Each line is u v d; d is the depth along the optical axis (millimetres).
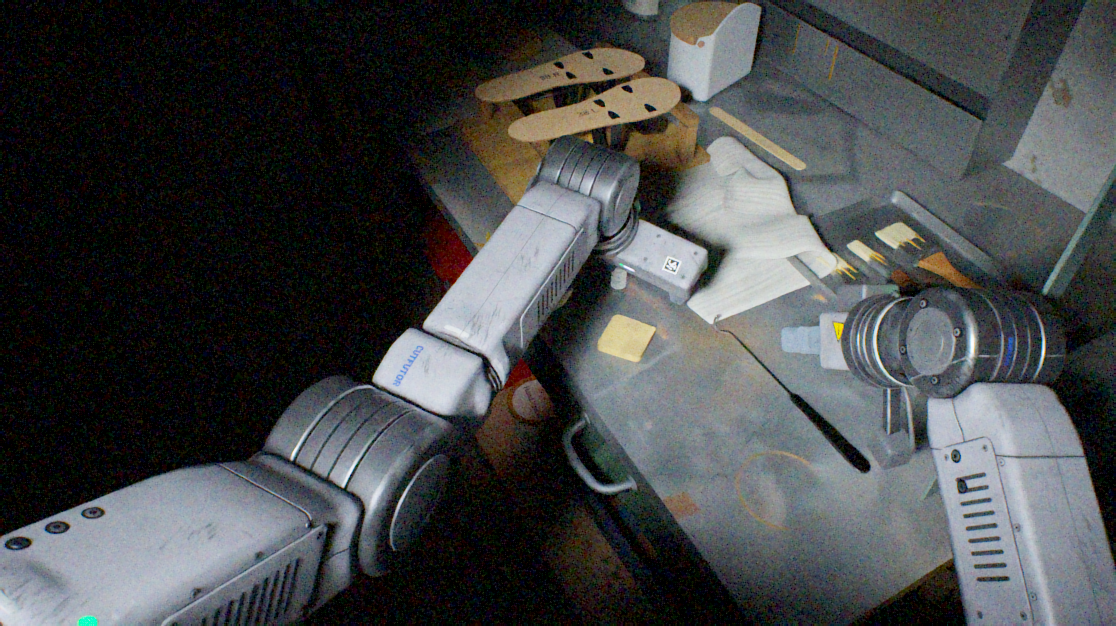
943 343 462
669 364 800
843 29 1230
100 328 2105
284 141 2764
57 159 2696
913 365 488
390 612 1533
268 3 3612
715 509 679
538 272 551
